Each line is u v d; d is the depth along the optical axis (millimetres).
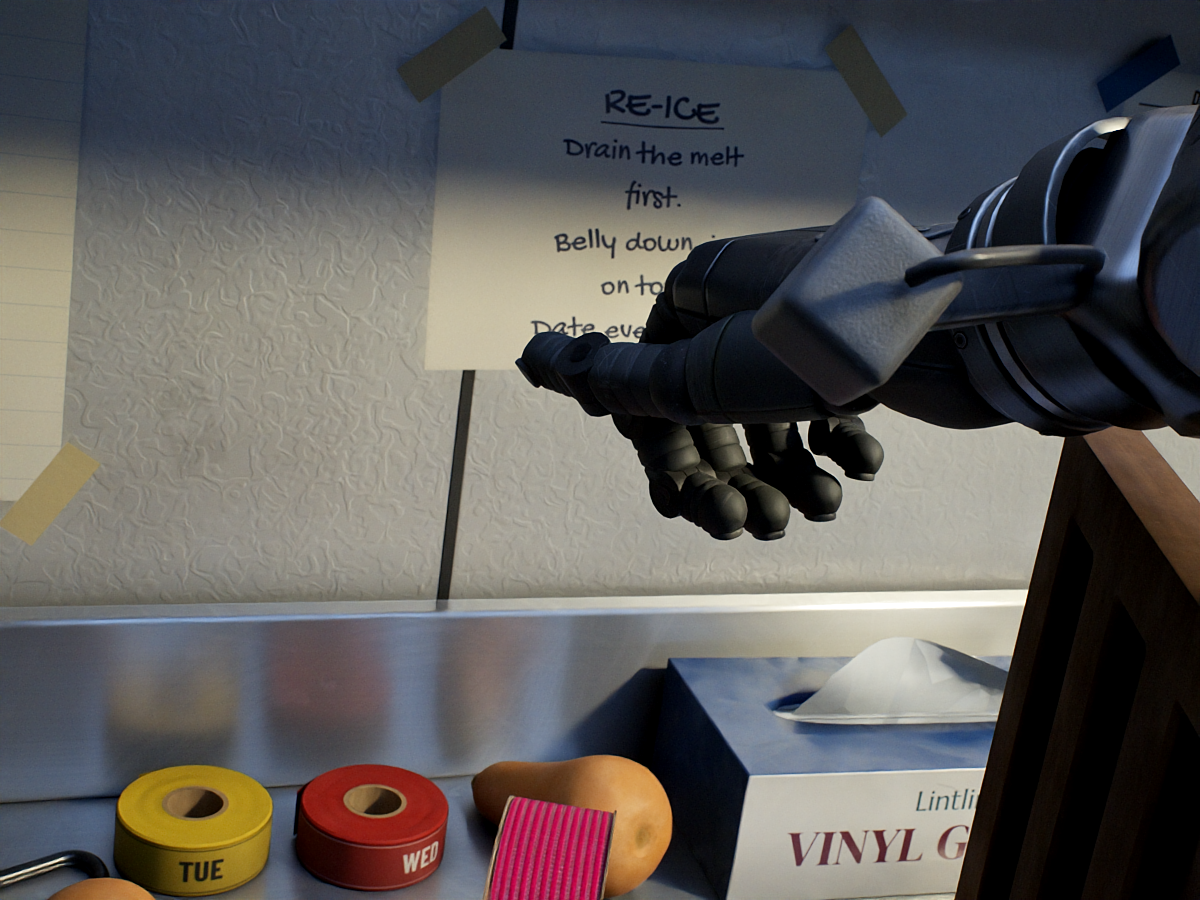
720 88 800
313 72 735
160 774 774
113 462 765
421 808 778
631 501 870
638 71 783
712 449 460
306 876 758
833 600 914
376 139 755
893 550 942
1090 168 344
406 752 846
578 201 795
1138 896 326
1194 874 289
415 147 763
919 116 849
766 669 873
